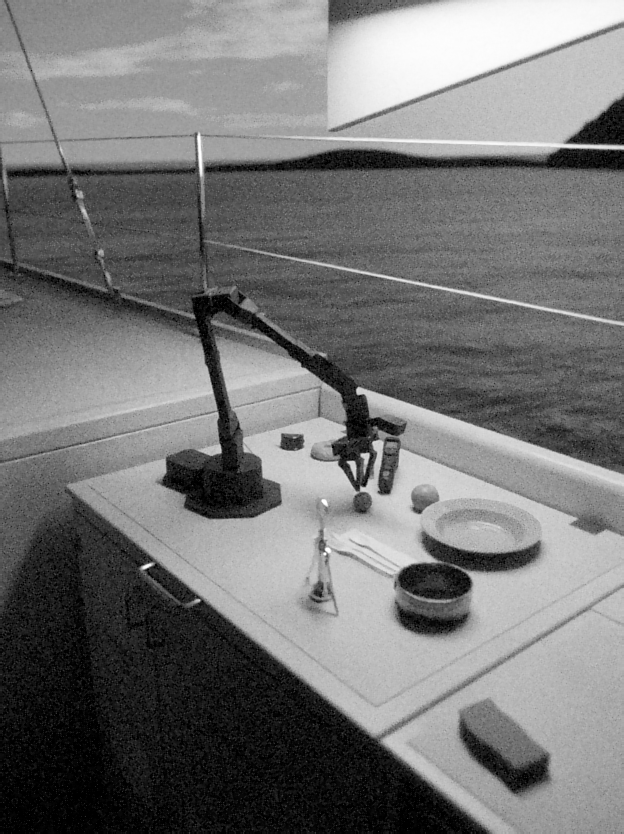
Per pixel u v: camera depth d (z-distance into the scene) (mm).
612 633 1190
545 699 1047
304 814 1192
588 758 945
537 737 979
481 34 1565
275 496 1645
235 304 1475
